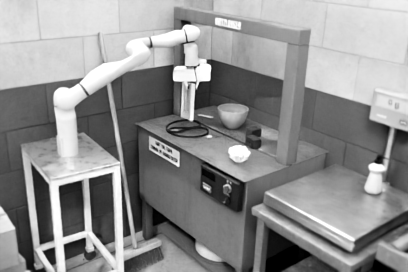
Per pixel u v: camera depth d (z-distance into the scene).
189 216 2.647
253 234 2.354
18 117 2.471
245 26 2.358
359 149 2.409
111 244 3.097
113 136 2.872
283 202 2.021
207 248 2.834
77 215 2.887
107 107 2.783
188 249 2.950
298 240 1.944
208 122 2.910
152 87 2.940
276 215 2.071
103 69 2.270
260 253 2.182
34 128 2.544
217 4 3.003
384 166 2.238
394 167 2.278
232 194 2.246
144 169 2.934
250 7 2.787
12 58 2.360
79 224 2.917
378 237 1.937
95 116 2.752
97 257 2.966
